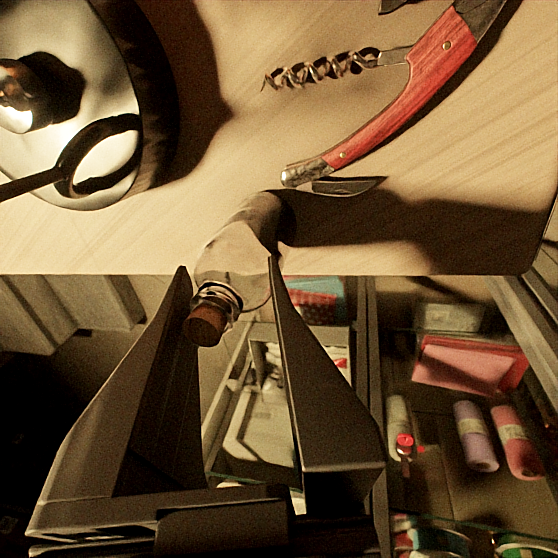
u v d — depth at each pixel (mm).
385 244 185
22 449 2715
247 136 168
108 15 126
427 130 147
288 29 138
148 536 71
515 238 166
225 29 143
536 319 335
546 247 1022
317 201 179
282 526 65
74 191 148
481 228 167
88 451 78
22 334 1464
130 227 222
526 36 122
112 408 86
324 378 86
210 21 142
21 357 2325
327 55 140
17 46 136
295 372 88
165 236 219
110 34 125
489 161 149
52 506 70
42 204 229
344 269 201
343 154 150
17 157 169
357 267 198
